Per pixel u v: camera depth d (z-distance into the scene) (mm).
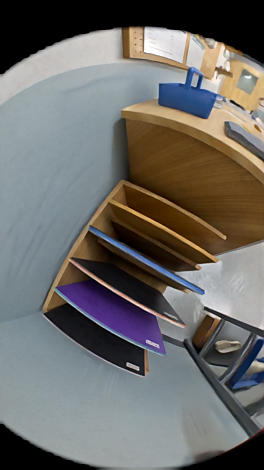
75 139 189
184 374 414
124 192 513
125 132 305
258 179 182
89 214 438
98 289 579
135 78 123
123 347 410
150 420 117
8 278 196
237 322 502
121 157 391
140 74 114
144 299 401
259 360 298
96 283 646
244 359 317
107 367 316
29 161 133
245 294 948
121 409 145
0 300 175
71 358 270
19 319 256
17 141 84
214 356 582
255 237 370
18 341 181
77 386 173
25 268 250
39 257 292
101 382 231
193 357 649
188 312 934
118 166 415
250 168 176
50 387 121
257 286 958
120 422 96
